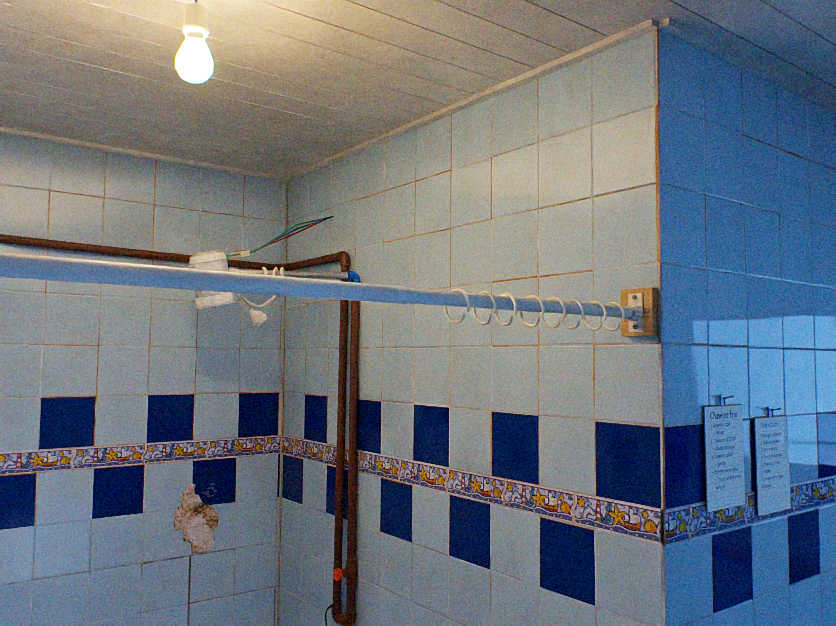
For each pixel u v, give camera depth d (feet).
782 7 4.323
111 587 7.143
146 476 7.399
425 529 6.133
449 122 6.140
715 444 4.634
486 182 5.727
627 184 4.644
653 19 4.484
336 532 7.039
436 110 6.153
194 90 5.740
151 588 7.375
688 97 4.682
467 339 5.817
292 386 8.178
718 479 4.630
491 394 5.566
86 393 7.090
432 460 6.102
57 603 6.845
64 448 6.950
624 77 4.704
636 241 4.569
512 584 5.287
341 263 7.235
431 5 4.335
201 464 7.750
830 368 5.727
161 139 7.044
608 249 4.741
